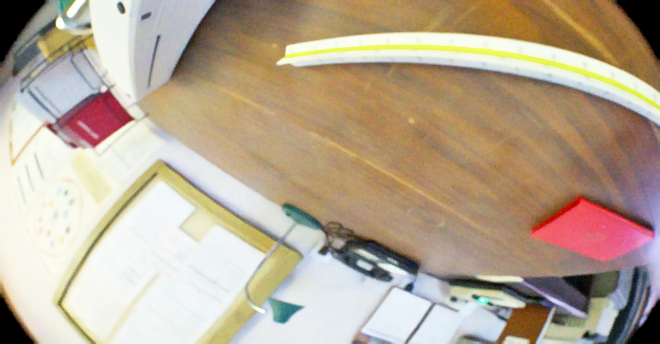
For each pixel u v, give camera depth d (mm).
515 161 146
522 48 74
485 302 587
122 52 129
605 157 83
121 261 636
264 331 663
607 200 100
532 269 267
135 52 130
